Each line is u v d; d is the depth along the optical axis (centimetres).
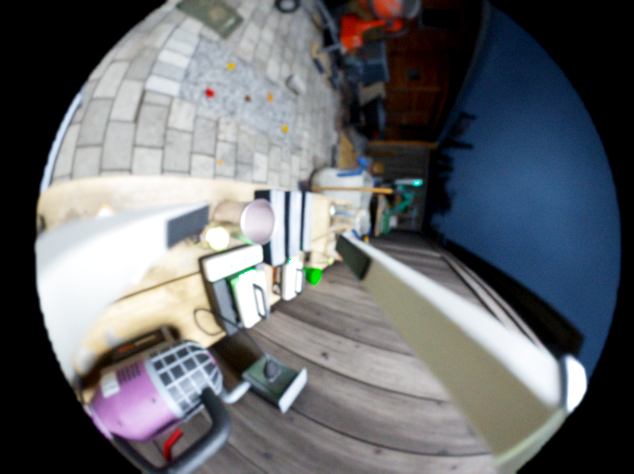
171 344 18.1
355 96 268.9
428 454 13.3
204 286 33.0
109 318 12.7
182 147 58.7
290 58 99.4
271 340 45.3
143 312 19.7
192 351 18.7
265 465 12.5
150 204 20.1
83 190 7.4
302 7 71.1
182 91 45.0
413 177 384.0
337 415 24.5
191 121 57.6
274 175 129.6
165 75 31.7
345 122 248.1
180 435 8.0
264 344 43.0
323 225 85.1
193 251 30.4
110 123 20.4
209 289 31.8
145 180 18.2
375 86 284.5
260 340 44.3
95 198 10.0
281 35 77.3
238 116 82.3
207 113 63.6
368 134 376.0
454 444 13.2
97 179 9.5
